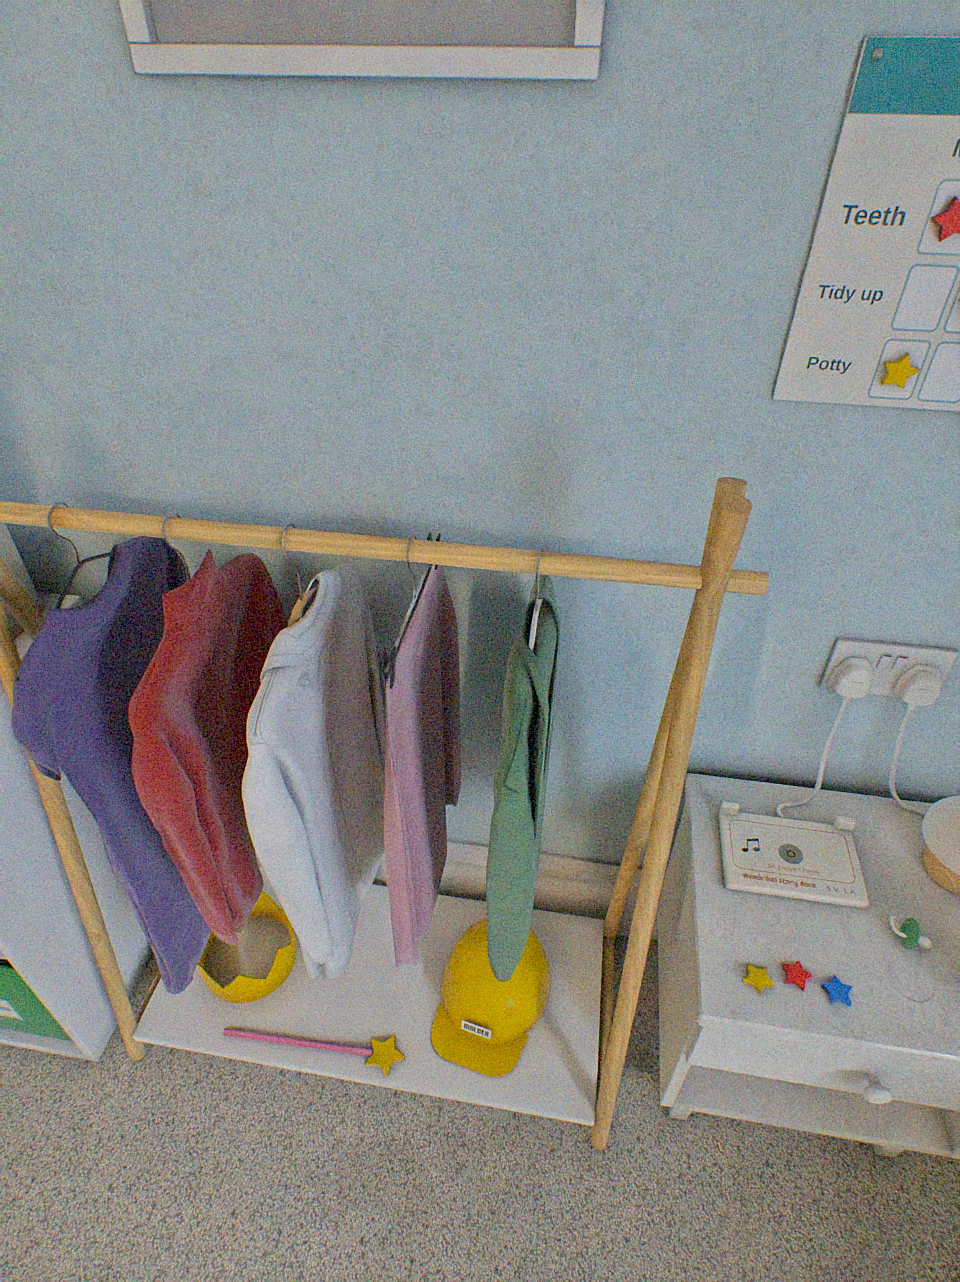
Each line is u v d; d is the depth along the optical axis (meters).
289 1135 1.218
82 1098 1.259
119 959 1.334
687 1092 1.122
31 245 0.832
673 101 0.659
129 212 0.793
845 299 0.729
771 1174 1.178
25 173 0.785
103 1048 1.314
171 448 0.969
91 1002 1.264
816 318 0.743
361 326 0.829
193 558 1.080
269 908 1.386
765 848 1.031
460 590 1.037
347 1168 1.184
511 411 0.862
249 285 0.821
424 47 0.645
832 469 0.843
